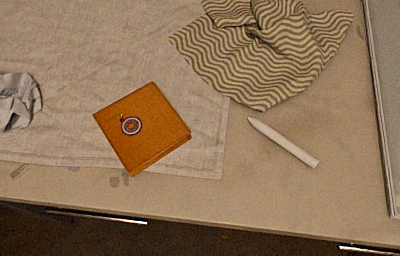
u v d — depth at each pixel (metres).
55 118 0.450
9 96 0.443
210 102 0.464
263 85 0.472
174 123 0.426
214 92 0.471
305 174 0.418
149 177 0.415
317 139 0.440
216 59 0.496
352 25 0.531
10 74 0.449
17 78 0.464
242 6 0.537
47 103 0.462
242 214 0.395
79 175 0.416
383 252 0.469
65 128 0.444
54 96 0.467
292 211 0.396
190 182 0.412
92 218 0.491
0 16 0.535
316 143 0.437
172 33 0.520
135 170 0.402
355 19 0.537
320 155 0.429
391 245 0.386
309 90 0.475
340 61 0.498
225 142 0.437
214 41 0.512
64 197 0.403
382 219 0.393
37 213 0.987
